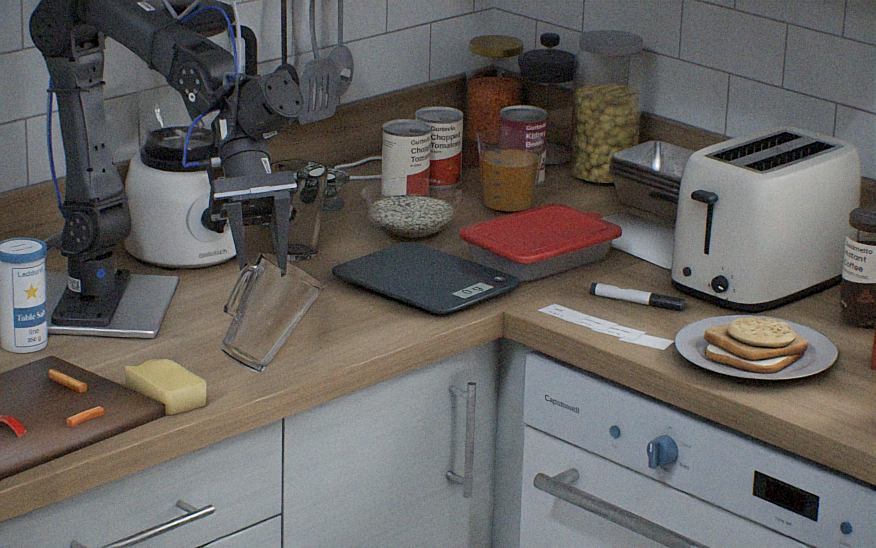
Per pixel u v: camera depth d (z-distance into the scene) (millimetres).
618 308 3283
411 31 3879
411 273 3333
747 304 3268
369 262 3368
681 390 3064
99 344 3115
